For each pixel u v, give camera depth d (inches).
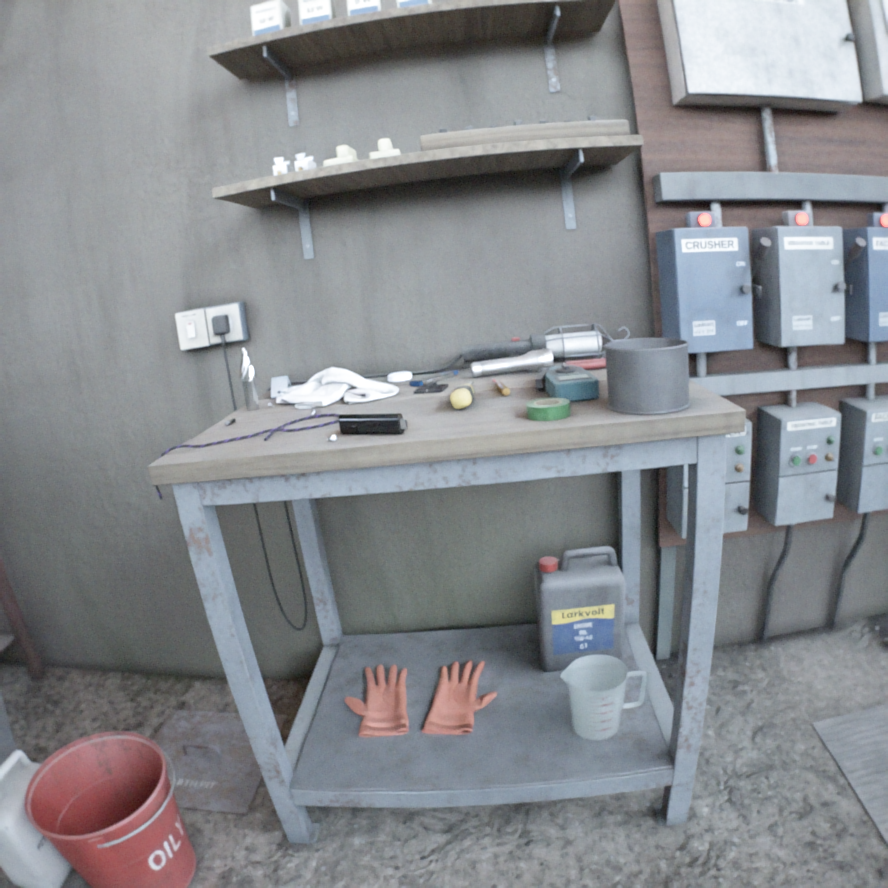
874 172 46.01
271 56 43.05
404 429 34.42
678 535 56.83
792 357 50.19
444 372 50.26
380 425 33.53
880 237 43.16
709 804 41.26
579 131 40.92
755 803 40.12
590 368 46.34
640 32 44.46
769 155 45.50
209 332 53.56
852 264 46.40
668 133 46.88
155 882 34.81
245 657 37.57
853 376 49.81
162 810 35.95
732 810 40.06
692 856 36.77
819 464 48.99
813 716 47.79
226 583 36.44
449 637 59.34
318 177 42.37
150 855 34.35
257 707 38.37
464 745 44.00
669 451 32.03
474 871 38.85
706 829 38.91
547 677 51.15
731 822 38.94
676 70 43.43
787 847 35.18
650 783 38.76
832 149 45.86
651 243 49.67
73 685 64.64
